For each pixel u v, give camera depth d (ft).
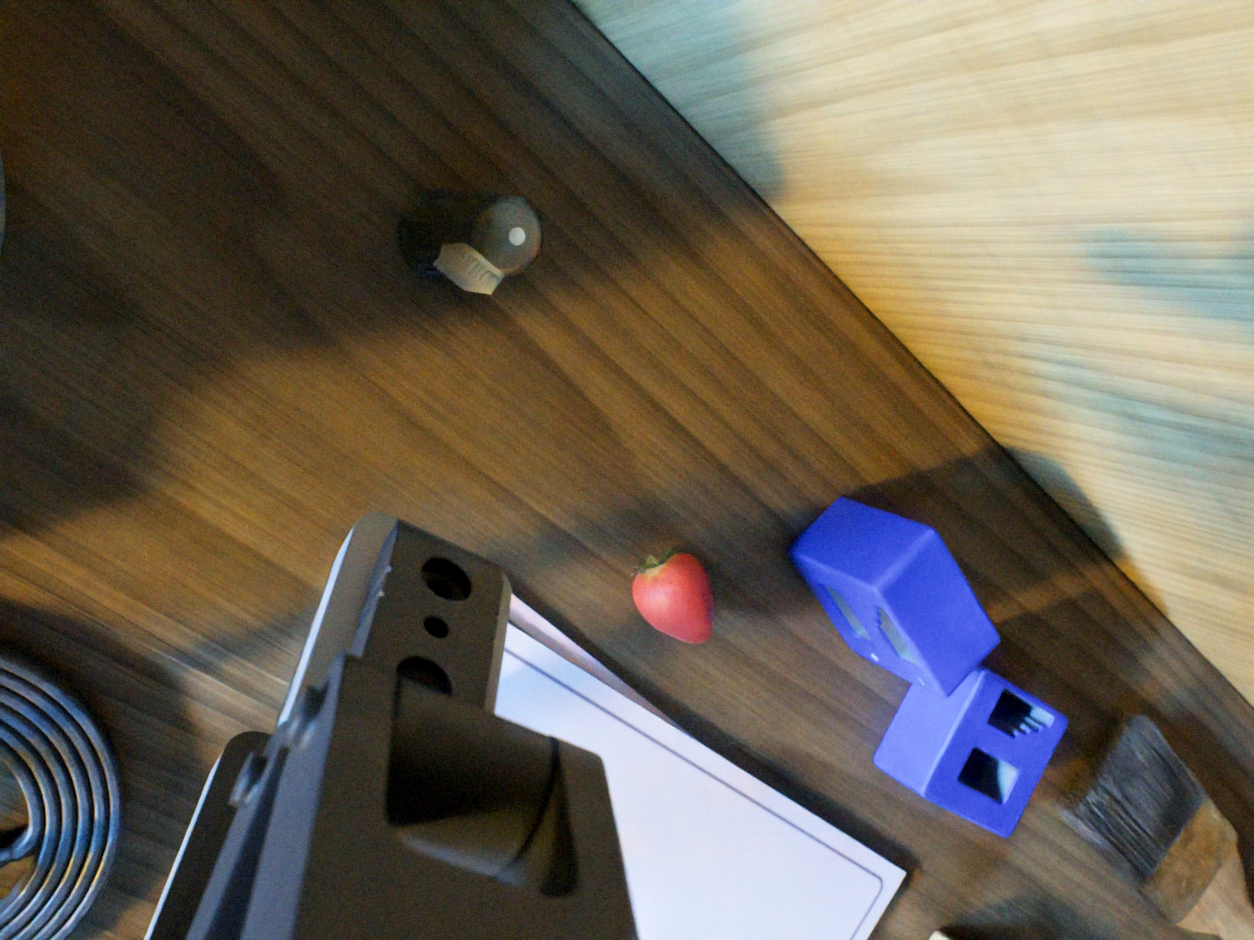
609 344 1.080
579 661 1.119
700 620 1.088
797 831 1.278
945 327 1.133
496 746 0.296
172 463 0.923
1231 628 1.407
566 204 1.036
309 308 0.949
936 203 0.923
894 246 1.042
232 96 0.894
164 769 0.963
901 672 1.190
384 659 0.376
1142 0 0.595
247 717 0.987
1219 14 0.572
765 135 1.005
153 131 0.873
